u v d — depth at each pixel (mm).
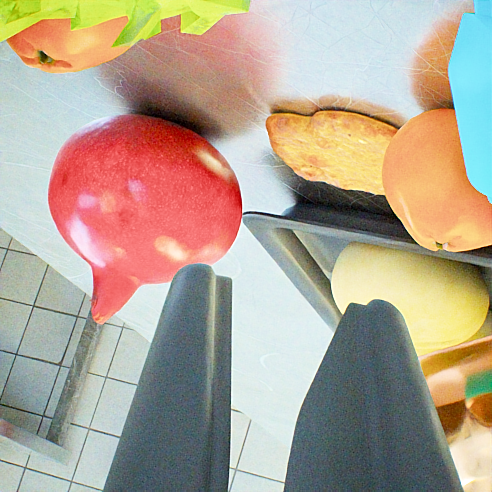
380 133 526
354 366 69
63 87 607
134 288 597
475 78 362
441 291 634
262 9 464
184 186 568
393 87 494
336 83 506
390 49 463
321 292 761
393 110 515
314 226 629
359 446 65
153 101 588
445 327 647
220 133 602
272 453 3391
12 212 879
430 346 671
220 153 597
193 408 62
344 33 462
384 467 63
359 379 68
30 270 3816
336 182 587
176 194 566
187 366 64
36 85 616
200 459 60
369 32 455
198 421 62
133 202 563
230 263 831
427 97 493
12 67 602
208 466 60
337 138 540
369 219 638
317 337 966
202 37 503
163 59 537
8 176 792
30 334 3740
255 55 504
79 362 3545
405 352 69
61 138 685
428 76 475
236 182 599
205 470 60
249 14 471
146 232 568
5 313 3790
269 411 1403
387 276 637
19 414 3658
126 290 594
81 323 3701
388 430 65
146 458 59
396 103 507
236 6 373
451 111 487
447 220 478
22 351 3728
